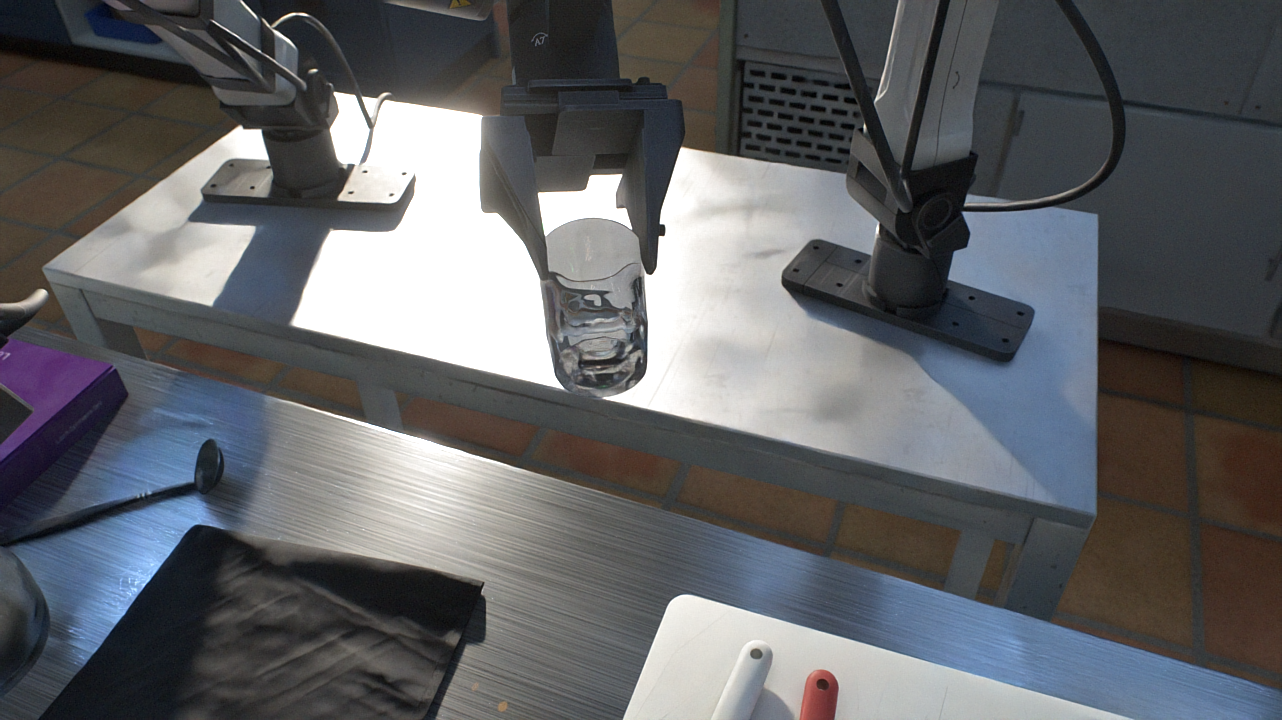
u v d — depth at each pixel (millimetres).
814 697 523
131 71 3307
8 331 455
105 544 642
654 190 461
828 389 739
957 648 575
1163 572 1703
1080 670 563
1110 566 1714
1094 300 817
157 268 871
